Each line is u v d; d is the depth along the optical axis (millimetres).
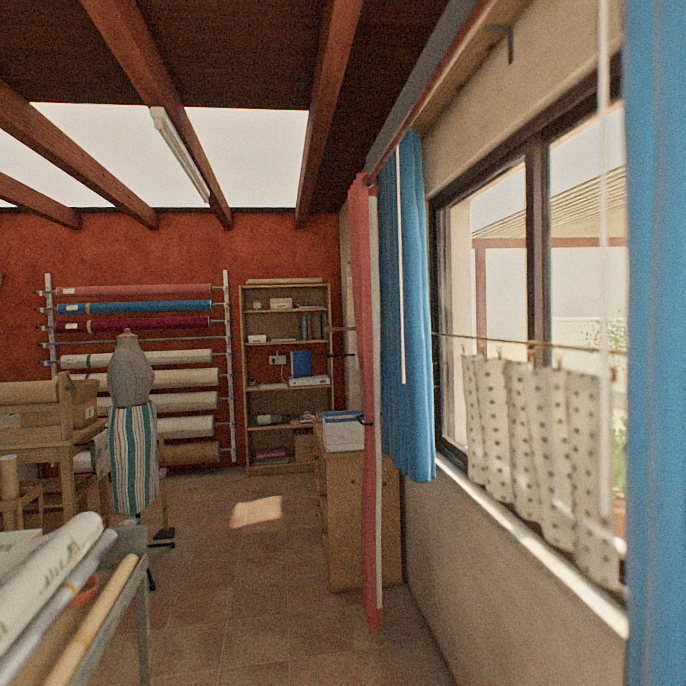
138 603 1427
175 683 1859
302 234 4553
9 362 4223
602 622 901
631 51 592
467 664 1675
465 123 1501
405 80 2036
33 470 4167
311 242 4569
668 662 565
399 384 1815
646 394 599
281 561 2763
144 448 2596
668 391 549
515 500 1214
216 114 2373
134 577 1309
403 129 1310
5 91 1929
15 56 1758
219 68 1889
